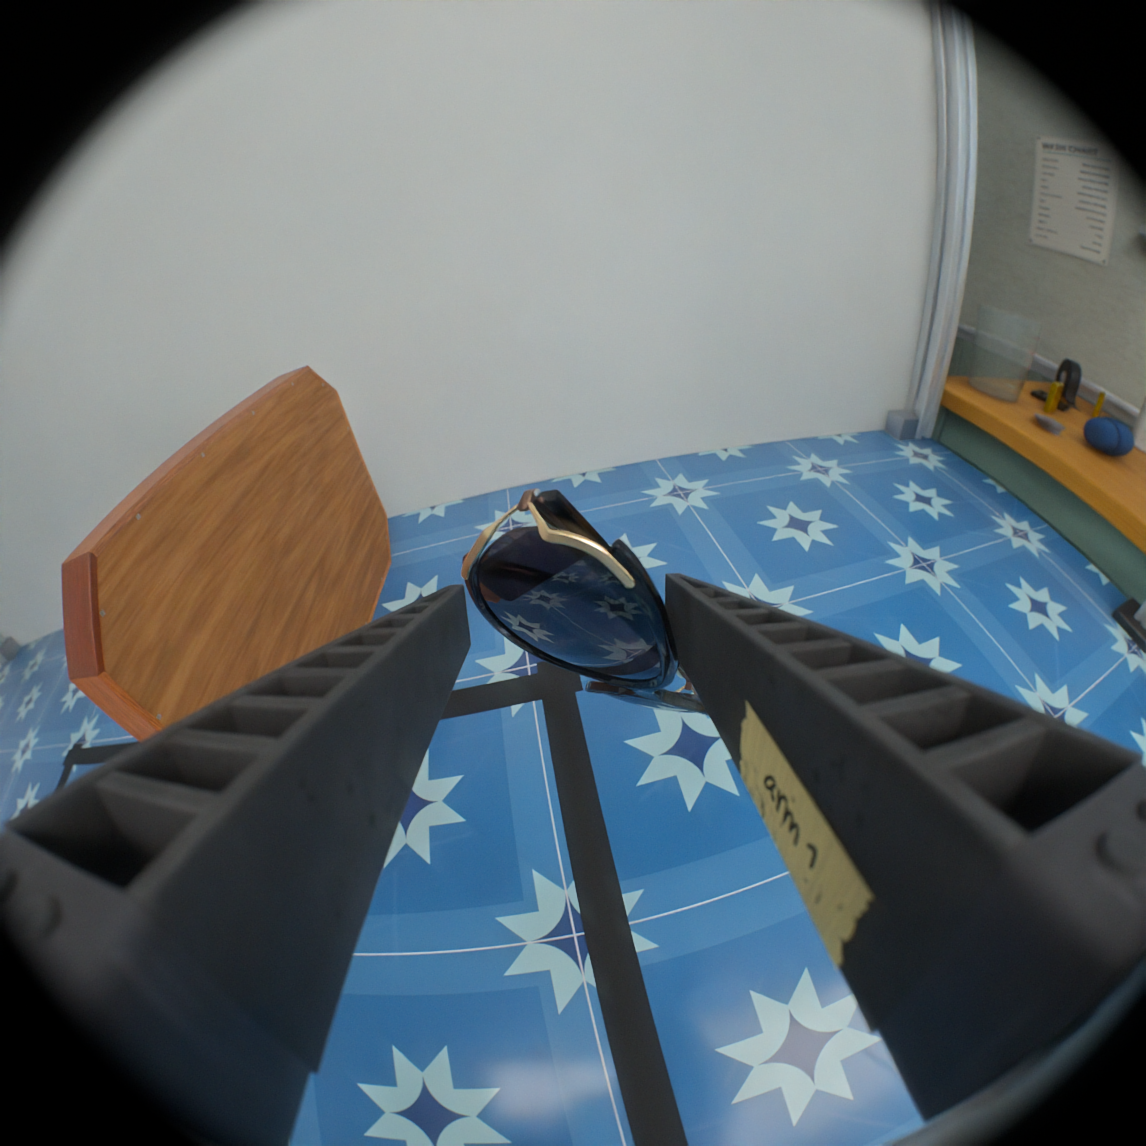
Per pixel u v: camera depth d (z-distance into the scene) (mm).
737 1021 151
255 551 238
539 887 218
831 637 65
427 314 386
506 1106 125
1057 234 460
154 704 142
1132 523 284
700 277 411
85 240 186
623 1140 110
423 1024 158
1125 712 206
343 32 162
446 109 250
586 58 234
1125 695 216
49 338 227
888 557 382
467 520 501
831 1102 107
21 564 368
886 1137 81
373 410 438
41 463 307
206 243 260
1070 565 337
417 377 427
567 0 184
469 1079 136
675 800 250
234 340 338
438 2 164
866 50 213
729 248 391
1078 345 544
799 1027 142
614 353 457
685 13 200
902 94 248
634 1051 146
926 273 421
